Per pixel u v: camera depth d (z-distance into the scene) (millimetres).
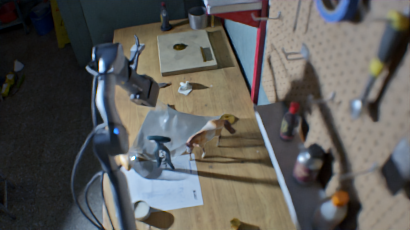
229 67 1458
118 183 683
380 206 474
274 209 968
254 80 1213
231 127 1132
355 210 563
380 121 455
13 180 2024
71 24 2508
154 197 1014
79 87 2690
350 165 570
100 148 655
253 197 1002
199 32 1620
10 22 3326
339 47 548
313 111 714
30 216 1831
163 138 952
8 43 3349
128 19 2598
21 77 2790
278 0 811
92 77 2776
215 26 1711
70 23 2499
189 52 1501
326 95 635
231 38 1622
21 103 2586
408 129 387
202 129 1055
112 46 726
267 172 1065
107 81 687
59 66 2927
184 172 1078
